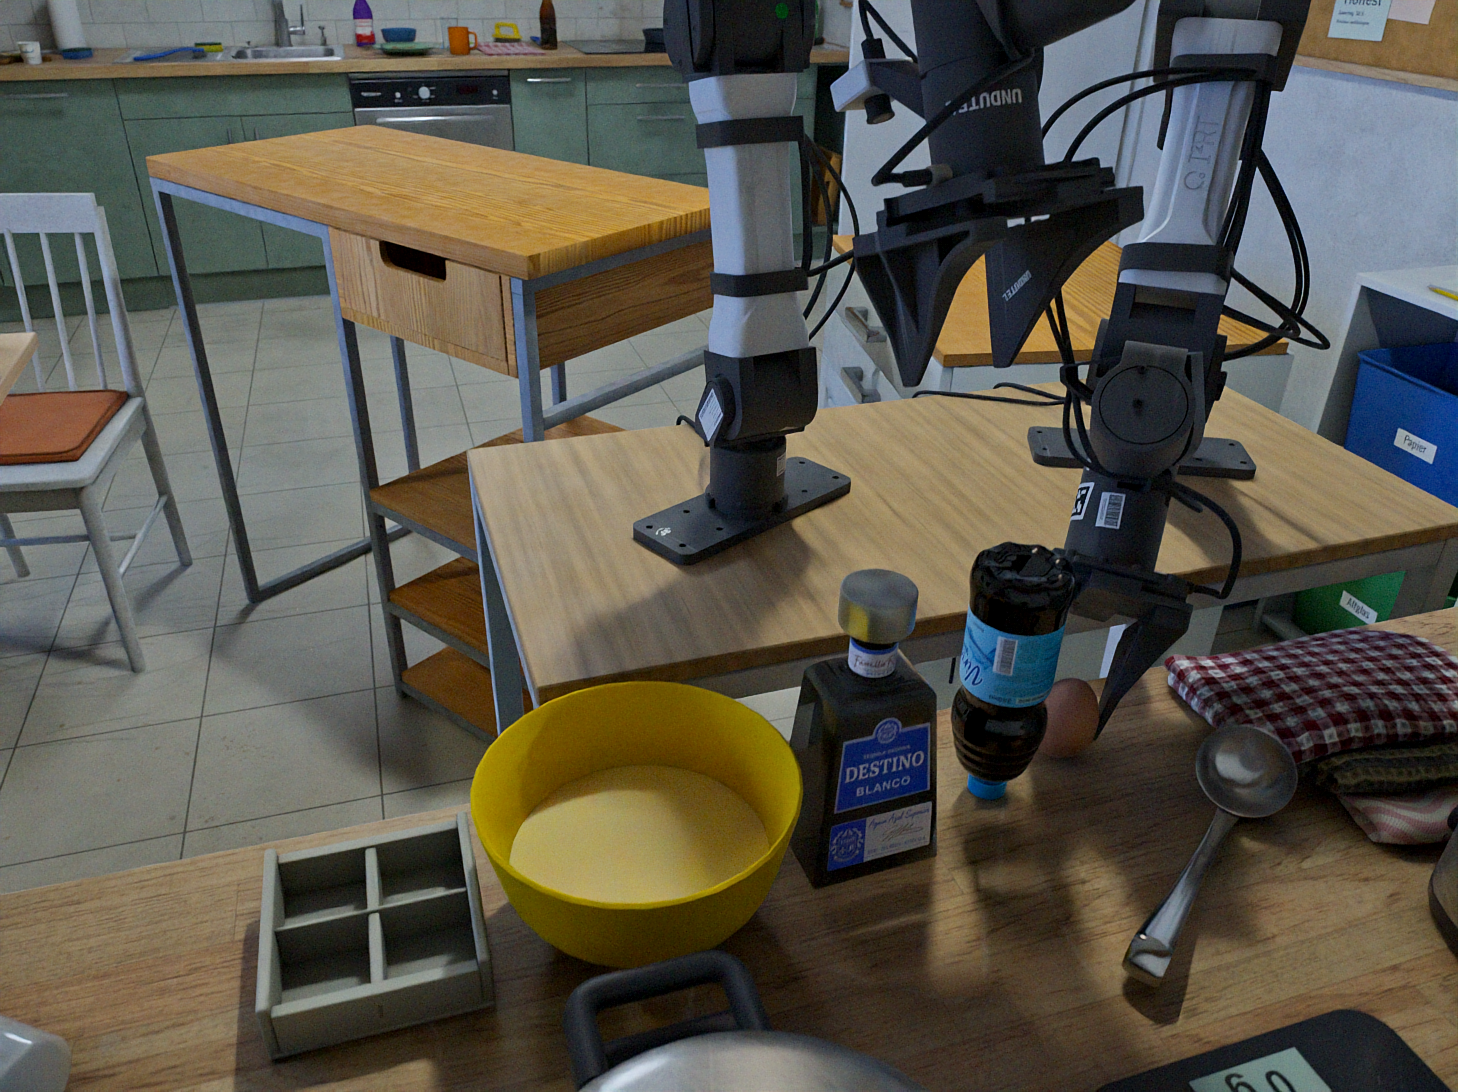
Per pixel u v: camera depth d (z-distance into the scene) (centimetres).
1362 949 59.1
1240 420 112.2
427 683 216.8
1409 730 68.8
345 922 56.4
